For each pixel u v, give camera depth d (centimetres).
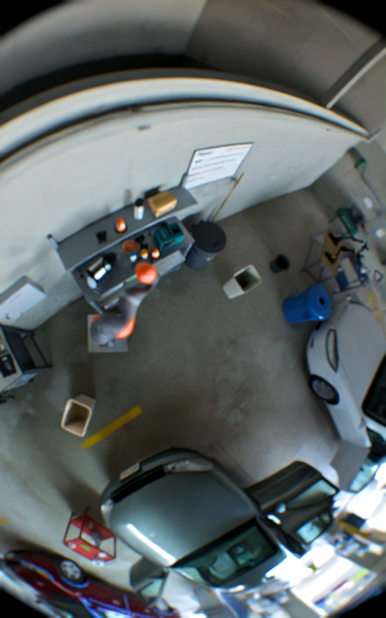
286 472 246.8
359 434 256.6
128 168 116.4
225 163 174.4
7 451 183.3
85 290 183.6
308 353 315.6
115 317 126.7
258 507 185.4
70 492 200.0
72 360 246.5
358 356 267.3
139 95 63.3
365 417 245.1
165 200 154.1
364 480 356.1
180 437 265.3
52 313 241.7
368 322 294.8
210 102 88.3
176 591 163.3
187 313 300.3
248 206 363.0
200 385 286.8
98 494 212.7
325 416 338.6
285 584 202.4
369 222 373.1
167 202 154.4
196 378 287.1
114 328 125.4
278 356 328.6
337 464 278.1
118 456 236.8
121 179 122.7
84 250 141.3
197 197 219.7
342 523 289.3
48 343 240.4
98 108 59.1
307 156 250.8
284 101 104.3
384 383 333.5
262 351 321.9
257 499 206.3
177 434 265.1
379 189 297.3
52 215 108.0
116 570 161.5
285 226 388.4
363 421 237.4
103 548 178.2
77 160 83.2
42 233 115.0
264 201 386.5
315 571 206.8
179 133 107.8
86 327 259.5
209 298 313.2
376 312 447.5
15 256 110.5
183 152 130.9
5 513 134.4
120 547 188.5
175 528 154.8
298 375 334.0
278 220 386.0
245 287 323.6
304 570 240.4
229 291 307.1
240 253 343.0
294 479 222.3
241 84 77.2
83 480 212.5
